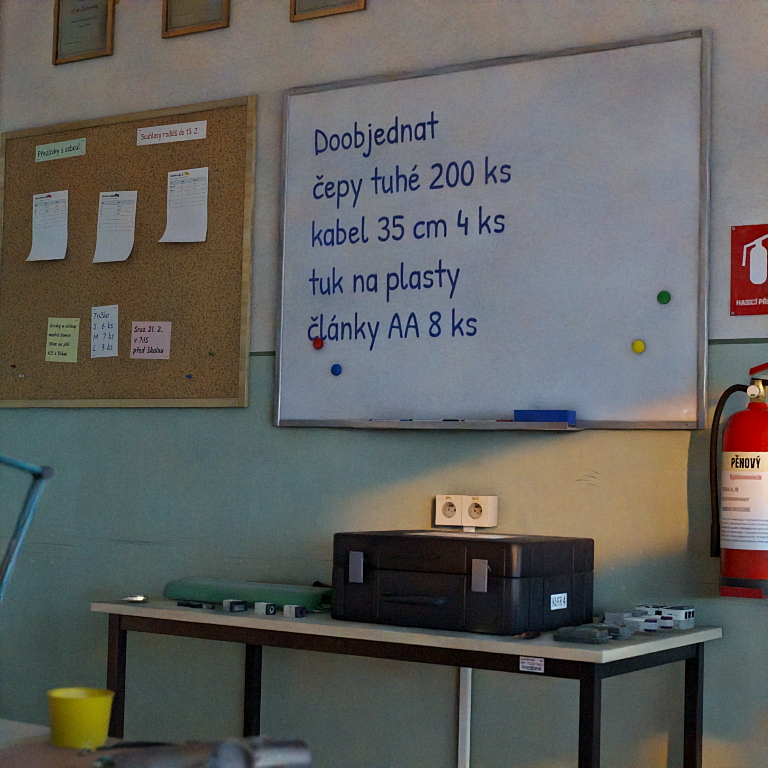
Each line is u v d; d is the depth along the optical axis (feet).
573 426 11.417
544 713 11.545
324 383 12.827
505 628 9.809
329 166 12.935
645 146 11.311
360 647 10.210
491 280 11.981
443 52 12.415
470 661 9.732
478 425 11.683
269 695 13.010
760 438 10.180
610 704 11.247
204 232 13.668
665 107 11.239
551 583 10.176
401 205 12.499
